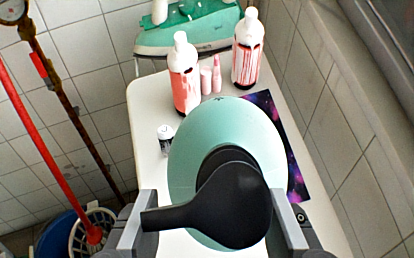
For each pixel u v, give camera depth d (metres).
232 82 0.639
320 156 0.729
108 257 0.083
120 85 0.957
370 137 0.531
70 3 0.719
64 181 0.889
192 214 0.096
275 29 0.836
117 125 1.089
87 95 0.943
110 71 0.905
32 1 0.681
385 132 0.464
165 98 0.627
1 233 1.367
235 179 0.096
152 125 0.597
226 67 0.659
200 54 0.693
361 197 0.593
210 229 0.096
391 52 0.486
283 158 0.151
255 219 0.095
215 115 0.147
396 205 0.489
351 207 0.637
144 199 0.115
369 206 0.571
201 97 0.625
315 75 0.676
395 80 0.485
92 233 1.066
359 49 0.543
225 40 0.683
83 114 0.996
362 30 0.544
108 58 0.869
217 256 0.479
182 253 0.483
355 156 0.588
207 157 0.121
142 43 0.676
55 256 1.204
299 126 0.809
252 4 0.897
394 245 0.508
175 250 0.486
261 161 0.140
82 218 1.006
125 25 0.811
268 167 0.142
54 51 0.797
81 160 1.168
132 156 1.258
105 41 0.826
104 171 1.145
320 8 0.596
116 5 0.763
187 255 0.482
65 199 1.330
